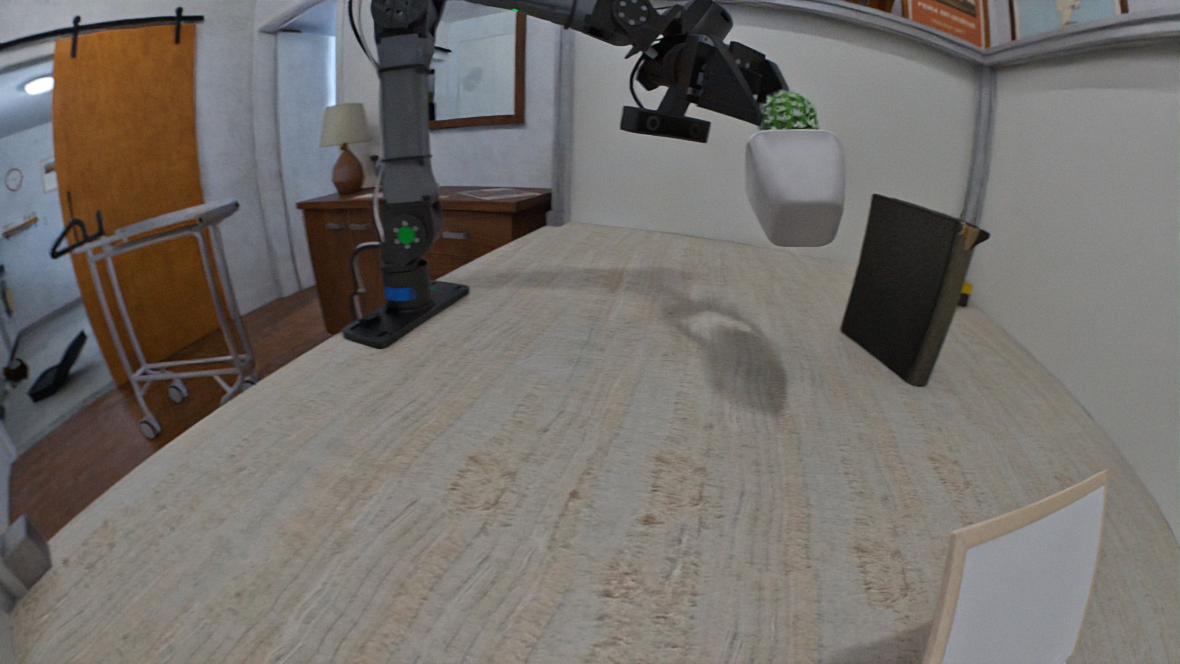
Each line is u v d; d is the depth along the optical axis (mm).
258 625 126
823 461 260
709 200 887
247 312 2312
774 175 238
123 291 1309
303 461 246
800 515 216
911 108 599
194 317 1848
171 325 1678
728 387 357
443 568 187
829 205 222
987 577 71
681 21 349
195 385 1474
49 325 1860
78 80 640
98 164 970
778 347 430
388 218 409
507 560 196
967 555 76
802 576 175
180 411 1275
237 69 1707
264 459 239
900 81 584
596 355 409
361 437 279
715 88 312
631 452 281
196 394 1411
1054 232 335
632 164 917
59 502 545
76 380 1239
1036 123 335
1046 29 339
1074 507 66
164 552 138
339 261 1609
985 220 567
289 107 2151
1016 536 72
